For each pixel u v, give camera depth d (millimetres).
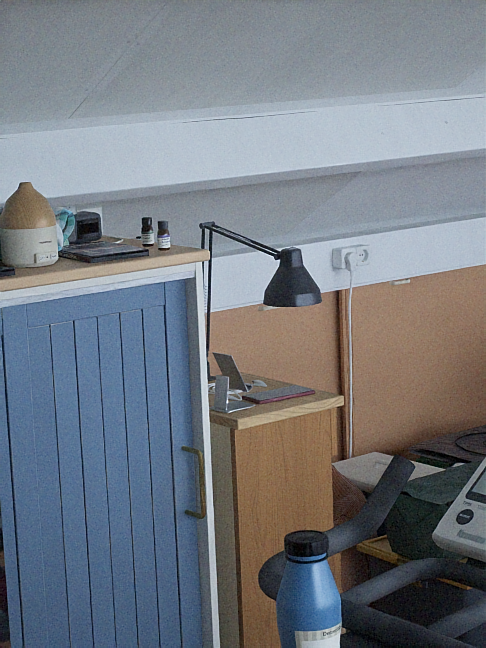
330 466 3626
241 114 4040
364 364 5427
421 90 4328
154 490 3426
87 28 3288
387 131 4289
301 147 4101
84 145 3742
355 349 5394
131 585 3419
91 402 3302
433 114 4410
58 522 3288
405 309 5514
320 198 4876
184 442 3455
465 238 5546
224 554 3543
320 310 5241
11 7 3092
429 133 4370
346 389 5297
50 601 3298
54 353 3235
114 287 3261
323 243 5155
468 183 5297
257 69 3797
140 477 3401
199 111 3923
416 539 4142
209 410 3520
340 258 5153
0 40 3200
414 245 5402
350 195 4956
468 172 5182
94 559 3352
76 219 3500
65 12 3190
